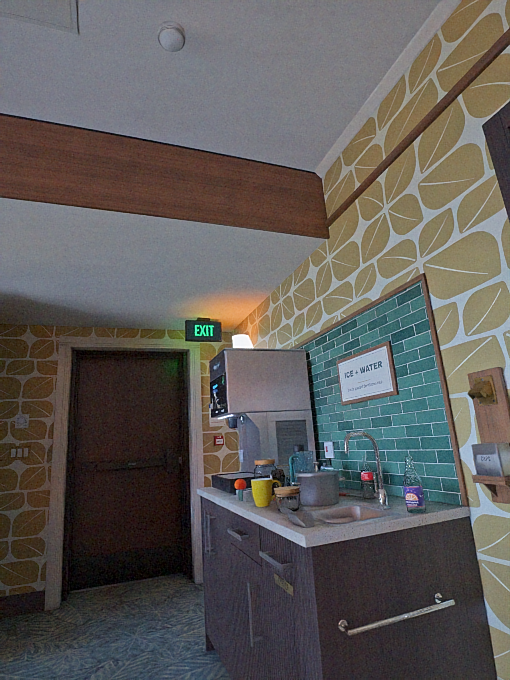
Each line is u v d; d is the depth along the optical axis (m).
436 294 1.486
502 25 1.234
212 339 3.524
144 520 3.610
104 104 1.788
